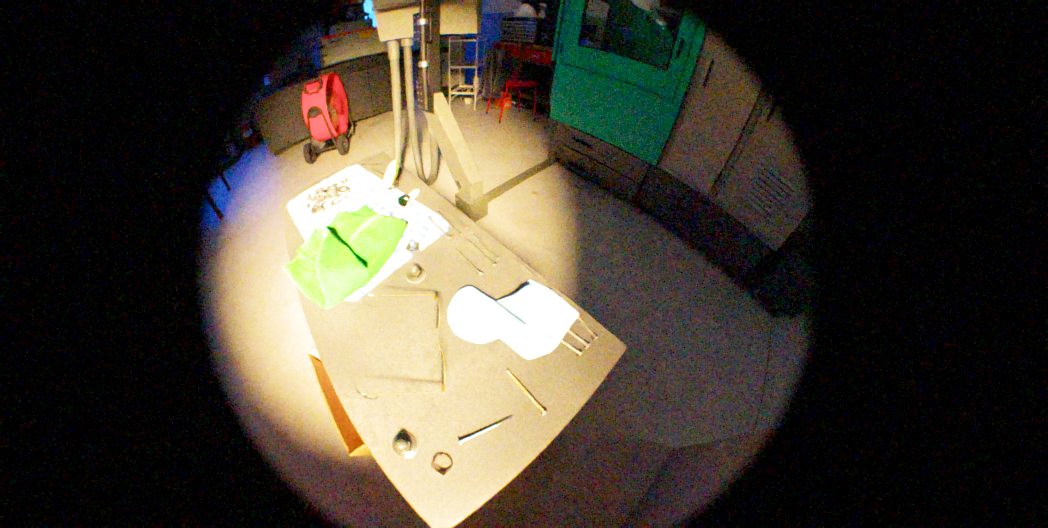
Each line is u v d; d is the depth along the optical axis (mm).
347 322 288
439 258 371
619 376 848
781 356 871
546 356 288
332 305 287
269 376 671
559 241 1282
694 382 821
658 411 753
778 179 722
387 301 316
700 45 667
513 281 355
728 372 840
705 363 876
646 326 993
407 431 217
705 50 679
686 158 1087
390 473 184
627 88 1091
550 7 2027
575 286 1106
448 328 301
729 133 830
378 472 563
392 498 515
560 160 1857
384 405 231
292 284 964
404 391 245
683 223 1330
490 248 392
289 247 359
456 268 361
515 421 237
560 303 329
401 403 235
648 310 1048
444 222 417
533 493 577
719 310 1068
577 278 1136
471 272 359
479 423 232
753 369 838
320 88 1346
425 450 207
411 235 392
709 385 808
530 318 302
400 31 814
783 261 875
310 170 1671
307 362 752
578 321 321
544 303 330
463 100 2998
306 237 372
